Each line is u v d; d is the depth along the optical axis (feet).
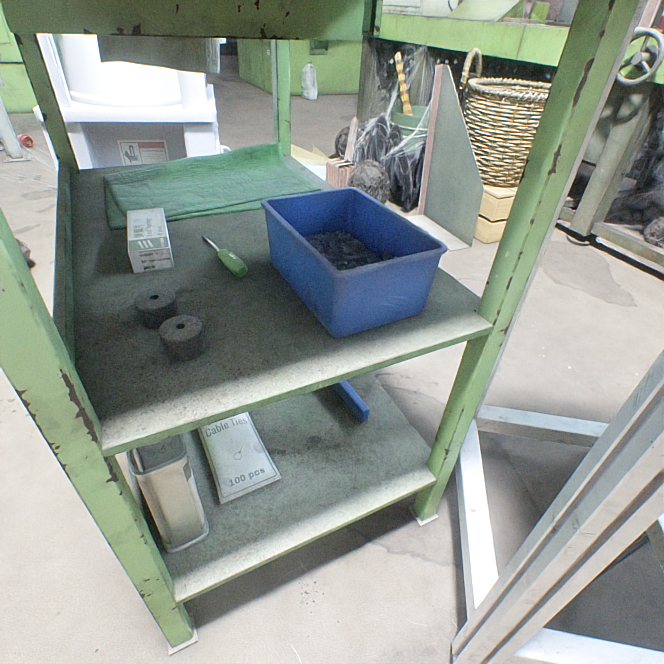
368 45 8.575
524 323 4.095
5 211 5.512
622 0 0.960
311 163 6.817
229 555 1.822
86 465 1.045
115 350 1.330
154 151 3.855
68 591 2.084
